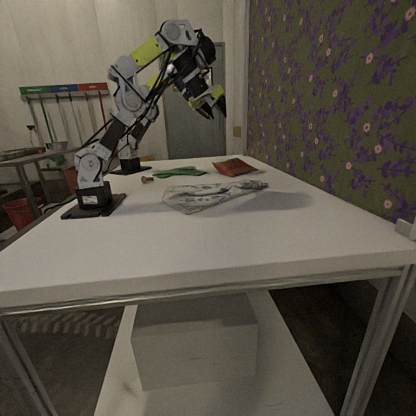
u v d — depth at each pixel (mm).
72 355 1115
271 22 923
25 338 1224
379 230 433
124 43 3297
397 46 417
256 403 687
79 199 615
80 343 1174
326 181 659
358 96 516
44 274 365
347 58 539
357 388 545
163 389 739
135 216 574
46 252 430
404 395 876
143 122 1017
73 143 3769
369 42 475
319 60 643
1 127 3607
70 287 342
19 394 437
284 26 822
